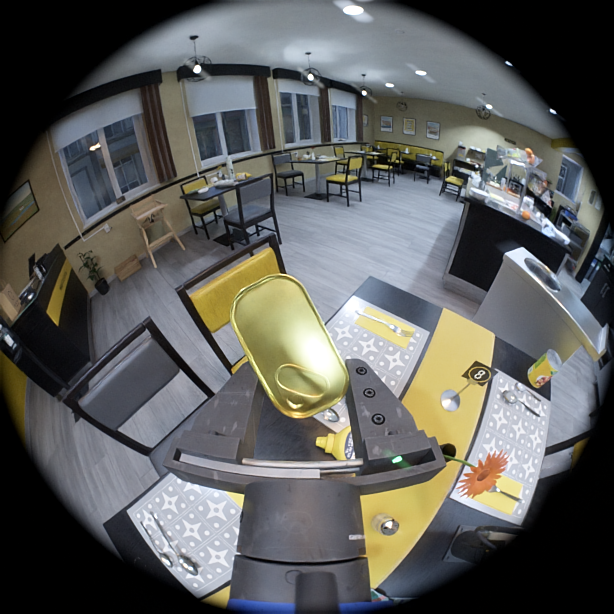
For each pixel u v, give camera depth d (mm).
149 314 1820
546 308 578
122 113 1370
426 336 551
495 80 1113
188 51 1087
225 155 3221
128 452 873
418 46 1123
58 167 1056
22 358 621
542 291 590
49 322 854
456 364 477
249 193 1863
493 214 1075
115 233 2237
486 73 1061
